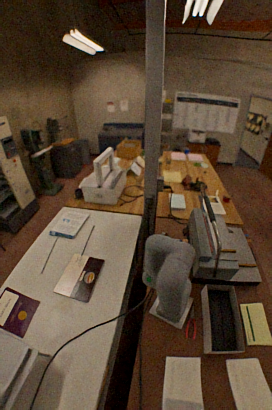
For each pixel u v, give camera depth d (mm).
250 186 3500
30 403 385
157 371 481
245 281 732
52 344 550
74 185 3553
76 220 1230
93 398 401
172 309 423
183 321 650
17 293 733
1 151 1808
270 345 500
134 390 424
